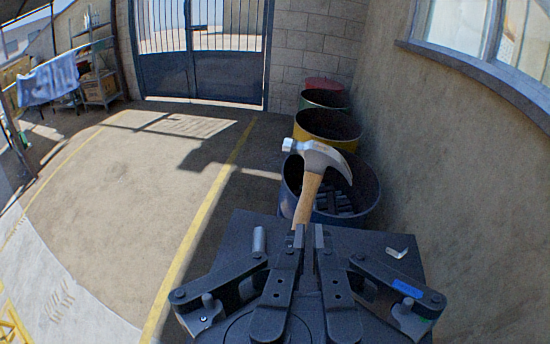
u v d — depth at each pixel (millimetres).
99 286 690
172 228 1119
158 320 674
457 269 357
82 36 1898
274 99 2392
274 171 1642
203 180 1482
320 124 1471
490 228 286
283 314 56
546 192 130
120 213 1119
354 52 1874
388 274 79
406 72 844
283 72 2159
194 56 2187
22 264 416
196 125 2123
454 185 464
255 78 2290
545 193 133
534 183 170
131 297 721
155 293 783
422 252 545
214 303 75
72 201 1068
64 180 1204
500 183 281
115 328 543
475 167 382
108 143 1726
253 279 100
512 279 160
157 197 1288
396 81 963
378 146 1154
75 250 787
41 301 355
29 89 765
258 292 98
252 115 2405
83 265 738
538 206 148
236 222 539
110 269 799
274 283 76
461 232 390
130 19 1823
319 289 83
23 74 1203
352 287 93
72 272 663
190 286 76
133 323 612
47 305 370
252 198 1397
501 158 286
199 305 70
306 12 1695
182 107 2482
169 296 67
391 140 979
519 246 176
